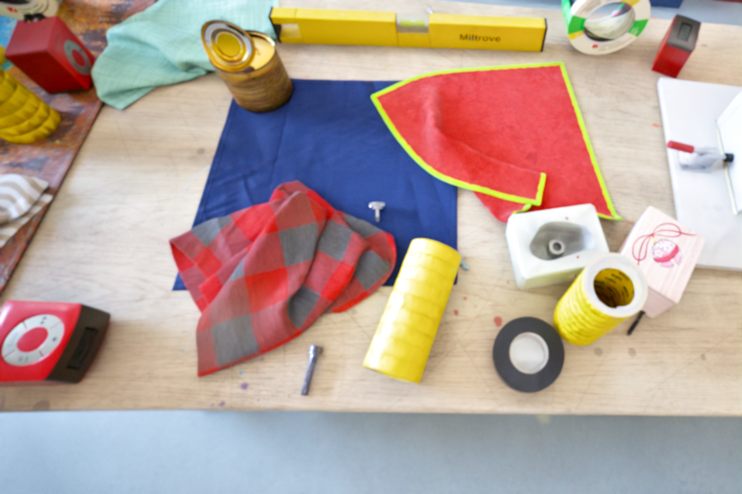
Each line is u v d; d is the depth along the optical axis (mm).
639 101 674
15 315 411
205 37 523
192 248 495
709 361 496
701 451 1226
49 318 412
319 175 562
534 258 487
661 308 482
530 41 685
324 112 610
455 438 1186
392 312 437
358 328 479
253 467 1115
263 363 453
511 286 517
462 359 473
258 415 1170
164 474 1094
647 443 1223
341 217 527
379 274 504
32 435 1111
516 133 619
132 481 1083
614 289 448
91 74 592
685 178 594
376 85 640
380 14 645
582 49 700
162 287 480
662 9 2131
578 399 465
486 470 1157
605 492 1159
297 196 492
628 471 1186
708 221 565
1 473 1072
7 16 627
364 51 672
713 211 573
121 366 441
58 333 407
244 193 540
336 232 517
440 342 480
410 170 577
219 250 495
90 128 564
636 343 498
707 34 764
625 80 693
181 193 534
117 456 1103
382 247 521
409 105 624
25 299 463
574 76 687
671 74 697
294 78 632
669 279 468
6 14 624
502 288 515
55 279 475
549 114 641
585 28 697
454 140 565
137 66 600
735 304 532
